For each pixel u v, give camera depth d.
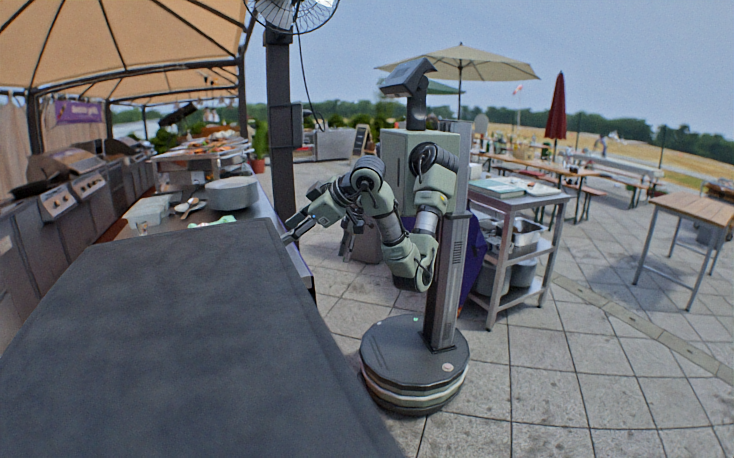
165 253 0.474
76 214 2.679
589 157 5.401
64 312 0.293
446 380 1.234
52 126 3.074
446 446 1.176
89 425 0.166
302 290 0.380
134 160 4.875
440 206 0.855
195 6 2.068
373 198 0.628
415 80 0.927
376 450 0.186
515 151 4.158
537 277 2.575
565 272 2.642
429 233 0.832
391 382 1.241
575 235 3.533
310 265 2.809
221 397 0.221
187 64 3.187
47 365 0.208
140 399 0.203
